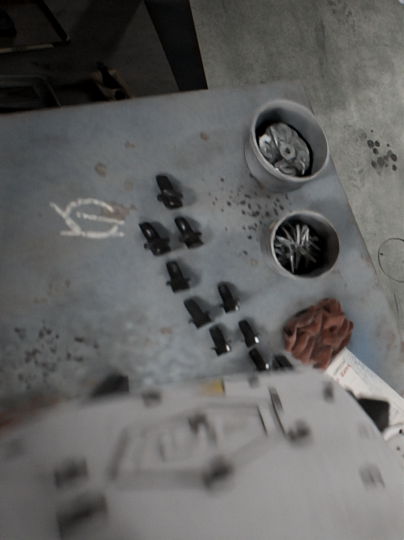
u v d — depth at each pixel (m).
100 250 0.295
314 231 0.411
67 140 0.274
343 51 1.270
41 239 0.272
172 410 0.090
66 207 0.278
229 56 1.042
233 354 0.375
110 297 0.303
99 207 0.291
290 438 0.079
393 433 0.527
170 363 0.338
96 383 0.304
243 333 0.366
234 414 0.092
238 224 0.361
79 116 0.276
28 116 0.259
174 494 0.059
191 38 0.383
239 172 0.356
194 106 0.324
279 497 0.060
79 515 0.051
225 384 0.111
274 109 0.320
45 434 0.077
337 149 1.304
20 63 0.569
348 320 0.457
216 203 0.346
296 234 0.381
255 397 0.102
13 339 0.269
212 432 0.082
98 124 0.284
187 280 0.326
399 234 1.547
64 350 0.288
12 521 0.052
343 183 1.338
